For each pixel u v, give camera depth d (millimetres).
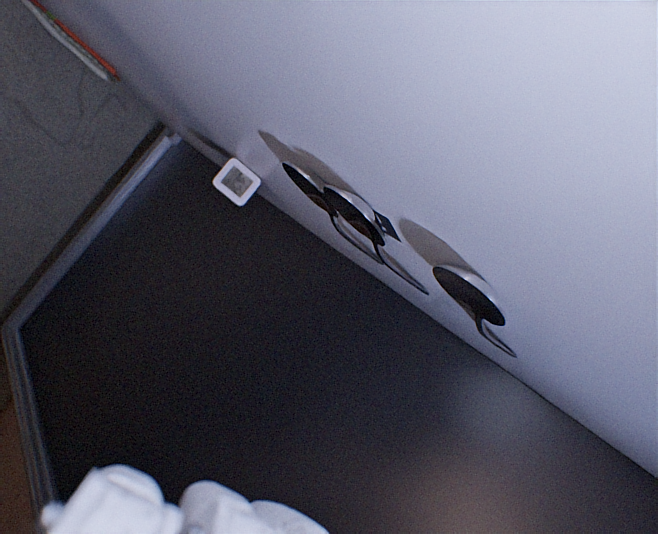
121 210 983
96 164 1005
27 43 787
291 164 212
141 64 349
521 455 387
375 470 446
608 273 97
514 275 146
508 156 84
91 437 694
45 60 821
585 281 109
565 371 225
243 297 656
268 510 85
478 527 380
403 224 194
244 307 646
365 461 455
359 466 456
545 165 78
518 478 380
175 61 237
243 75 166
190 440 588
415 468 427
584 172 72
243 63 152
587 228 86
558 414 386
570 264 107
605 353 150
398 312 511
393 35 76
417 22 68
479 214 120
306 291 598
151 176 980
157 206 908
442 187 122
